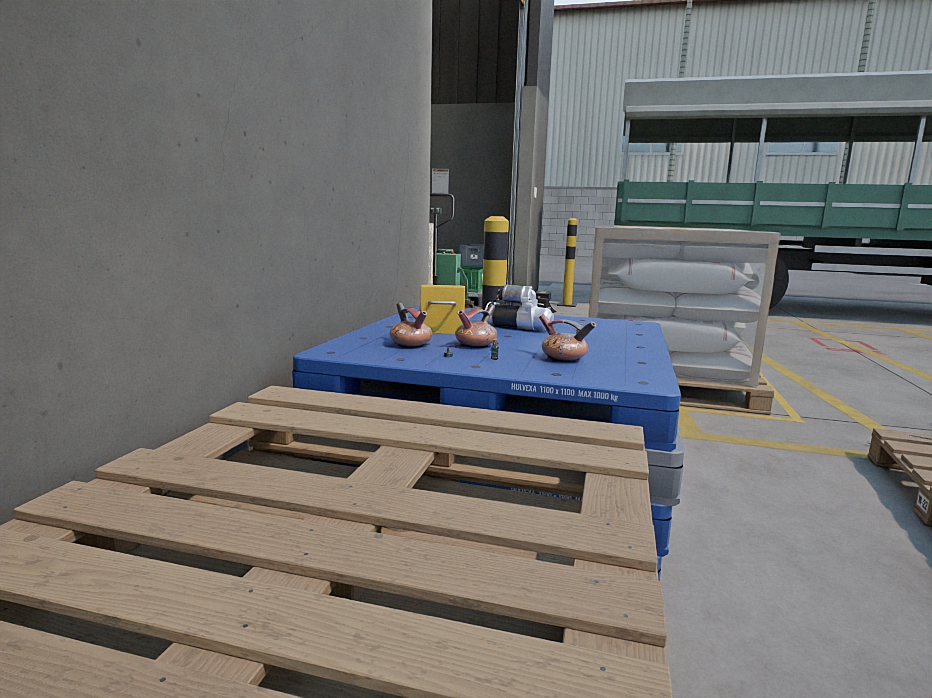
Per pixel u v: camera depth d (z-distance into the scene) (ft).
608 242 10.767
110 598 2.376
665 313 10.955
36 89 3.392
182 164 4.552
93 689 1.927
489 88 23.881
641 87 20.887
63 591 2.411
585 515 3.145
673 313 11.115
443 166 24.925
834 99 19.453
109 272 3.985
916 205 19.439
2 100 3.215
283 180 5.906
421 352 5.956
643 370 5.485
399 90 8.612
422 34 9.327
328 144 6.724
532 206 21.892
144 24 4.091
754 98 20.048
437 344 6.343
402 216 9.156
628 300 10.954
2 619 2.877
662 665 2.099
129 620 2.262
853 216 19.996
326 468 4.668
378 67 7.846
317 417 4.527
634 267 10.666
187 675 1.996
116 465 3.594
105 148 3.872
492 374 5.202
